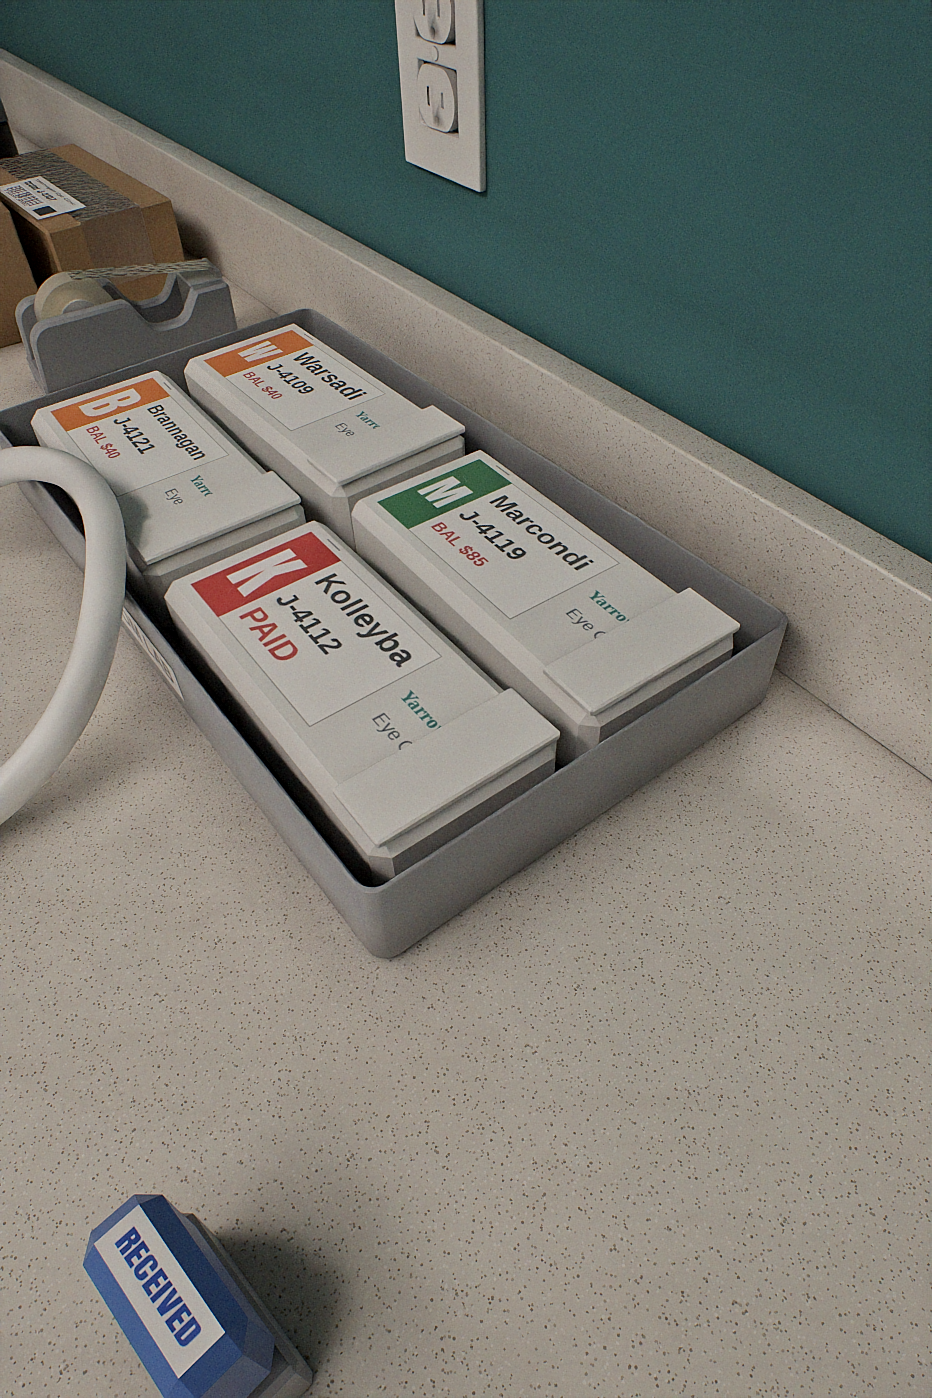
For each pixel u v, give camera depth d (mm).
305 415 501
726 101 337
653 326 421
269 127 624
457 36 429
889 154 298
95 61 827
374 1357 251
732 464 404
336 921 345
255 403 512
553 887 352
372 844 312
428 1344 253
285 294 675
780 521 384
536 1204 277
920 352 322
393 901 305
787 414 382
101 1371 250
